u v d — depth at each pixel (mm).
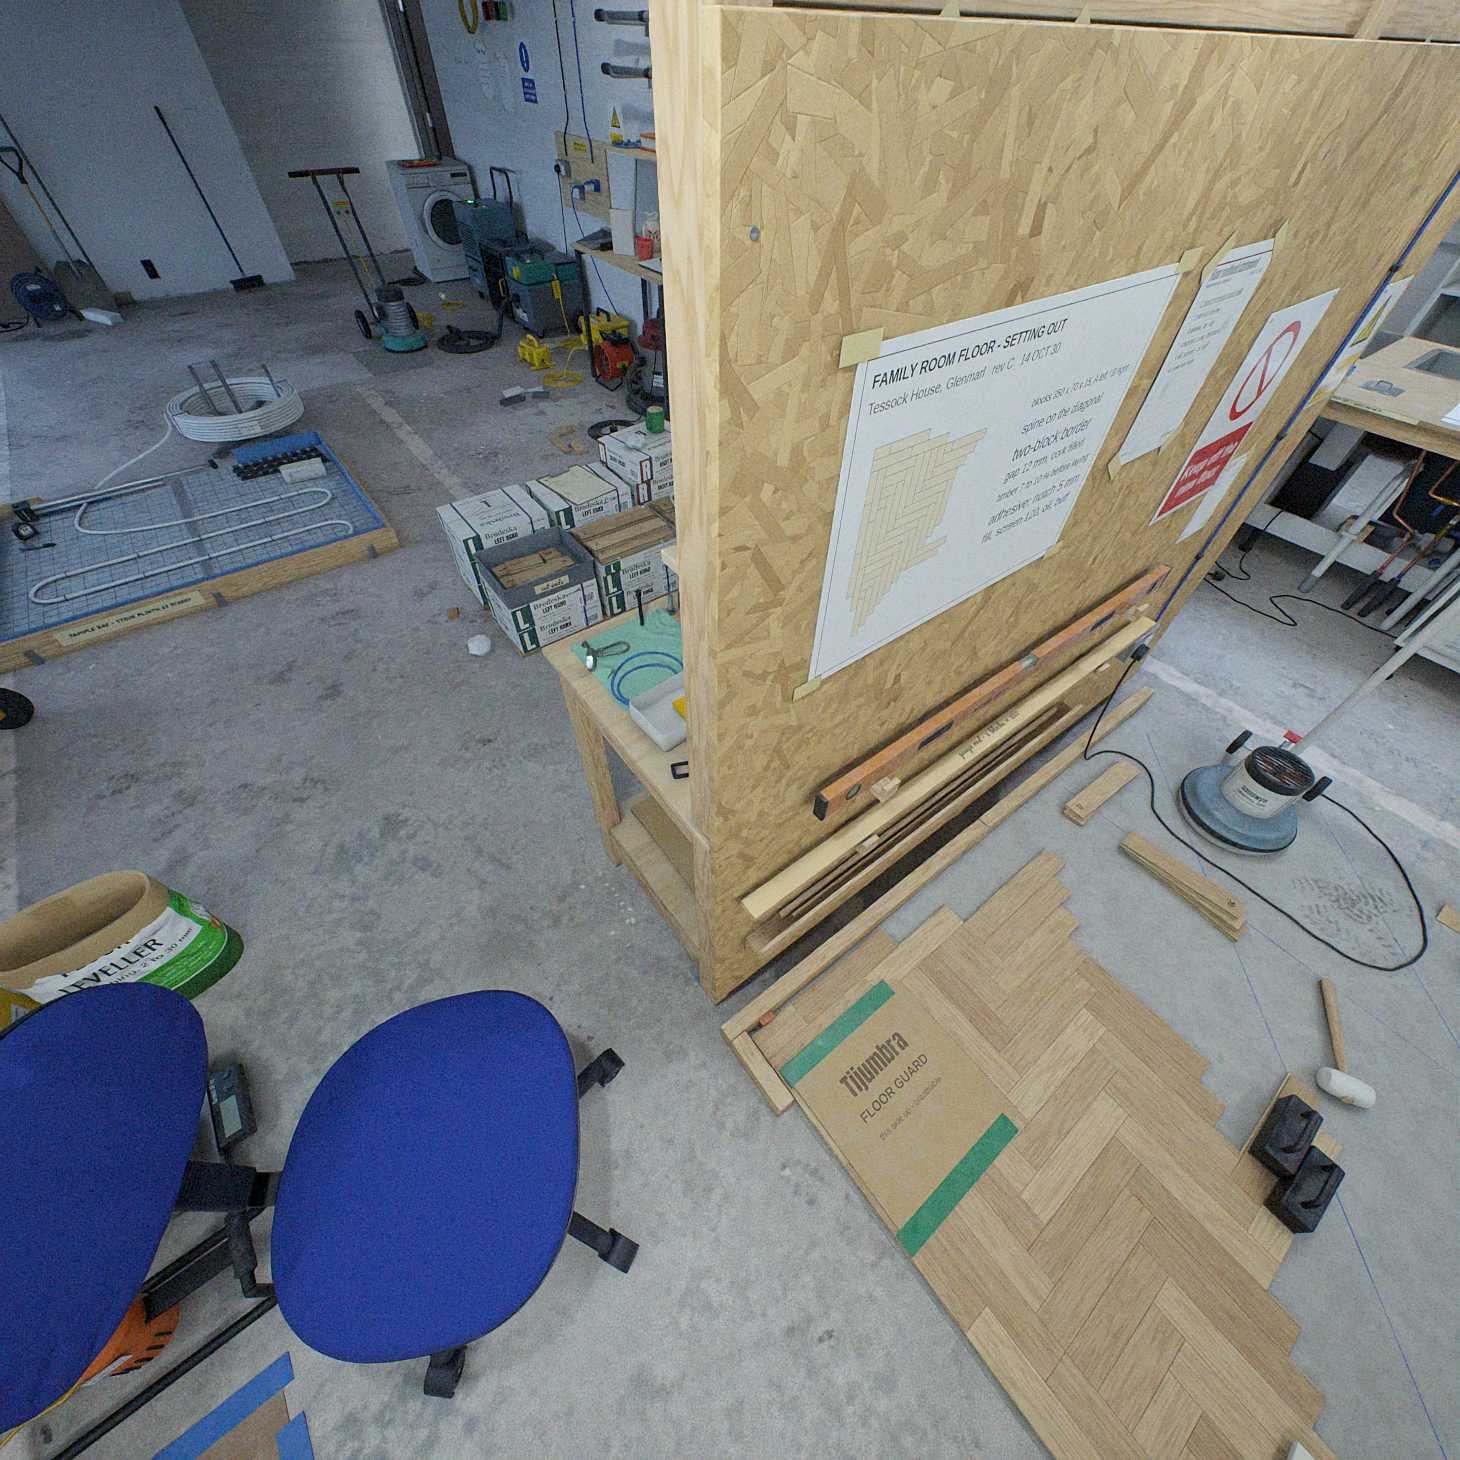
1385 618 2884
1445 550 2922
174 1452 1131
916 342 577
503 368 4674
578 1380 1206
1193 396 1067
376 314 4677
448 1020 1164
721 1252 1337
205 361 4624
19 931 1411
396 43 5834
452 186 5706
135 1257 766
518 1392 1193
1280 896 1925
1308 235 960
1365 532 2783
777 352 491
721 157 380
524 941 1777
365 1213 967
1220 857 2012
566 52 4038
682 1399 1192
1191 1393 1202
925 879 1860
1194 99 610
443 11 4963
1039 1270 1316
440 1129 1040
